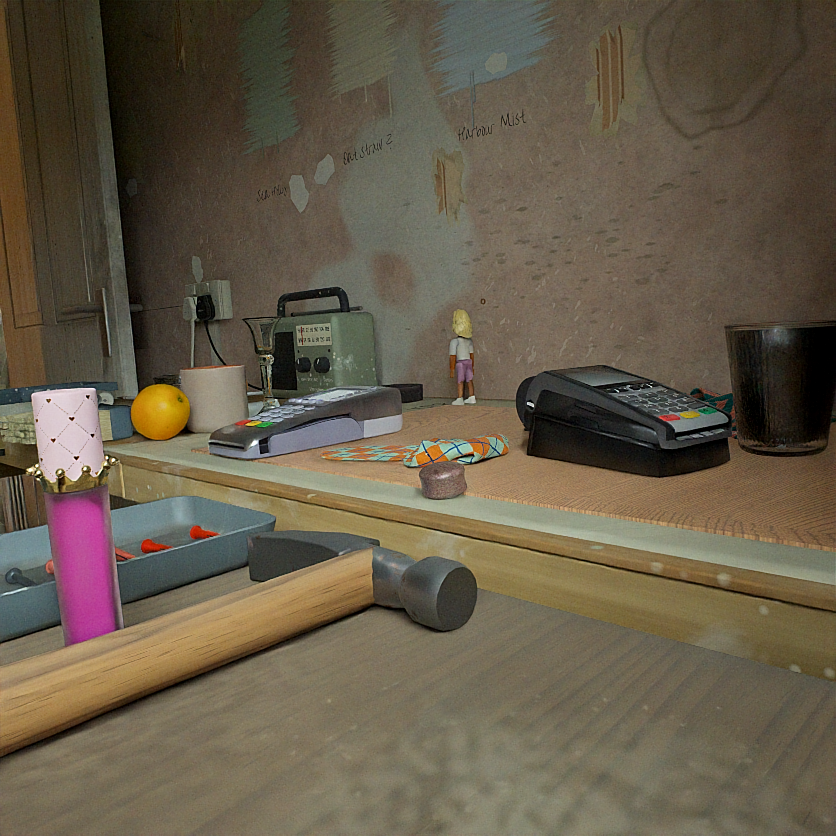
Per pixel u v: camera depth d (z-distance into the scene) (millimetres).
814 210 784
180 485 664
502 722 212
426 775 189
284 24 1363
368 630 284
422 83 1147
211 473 634
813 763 183
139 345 1964
